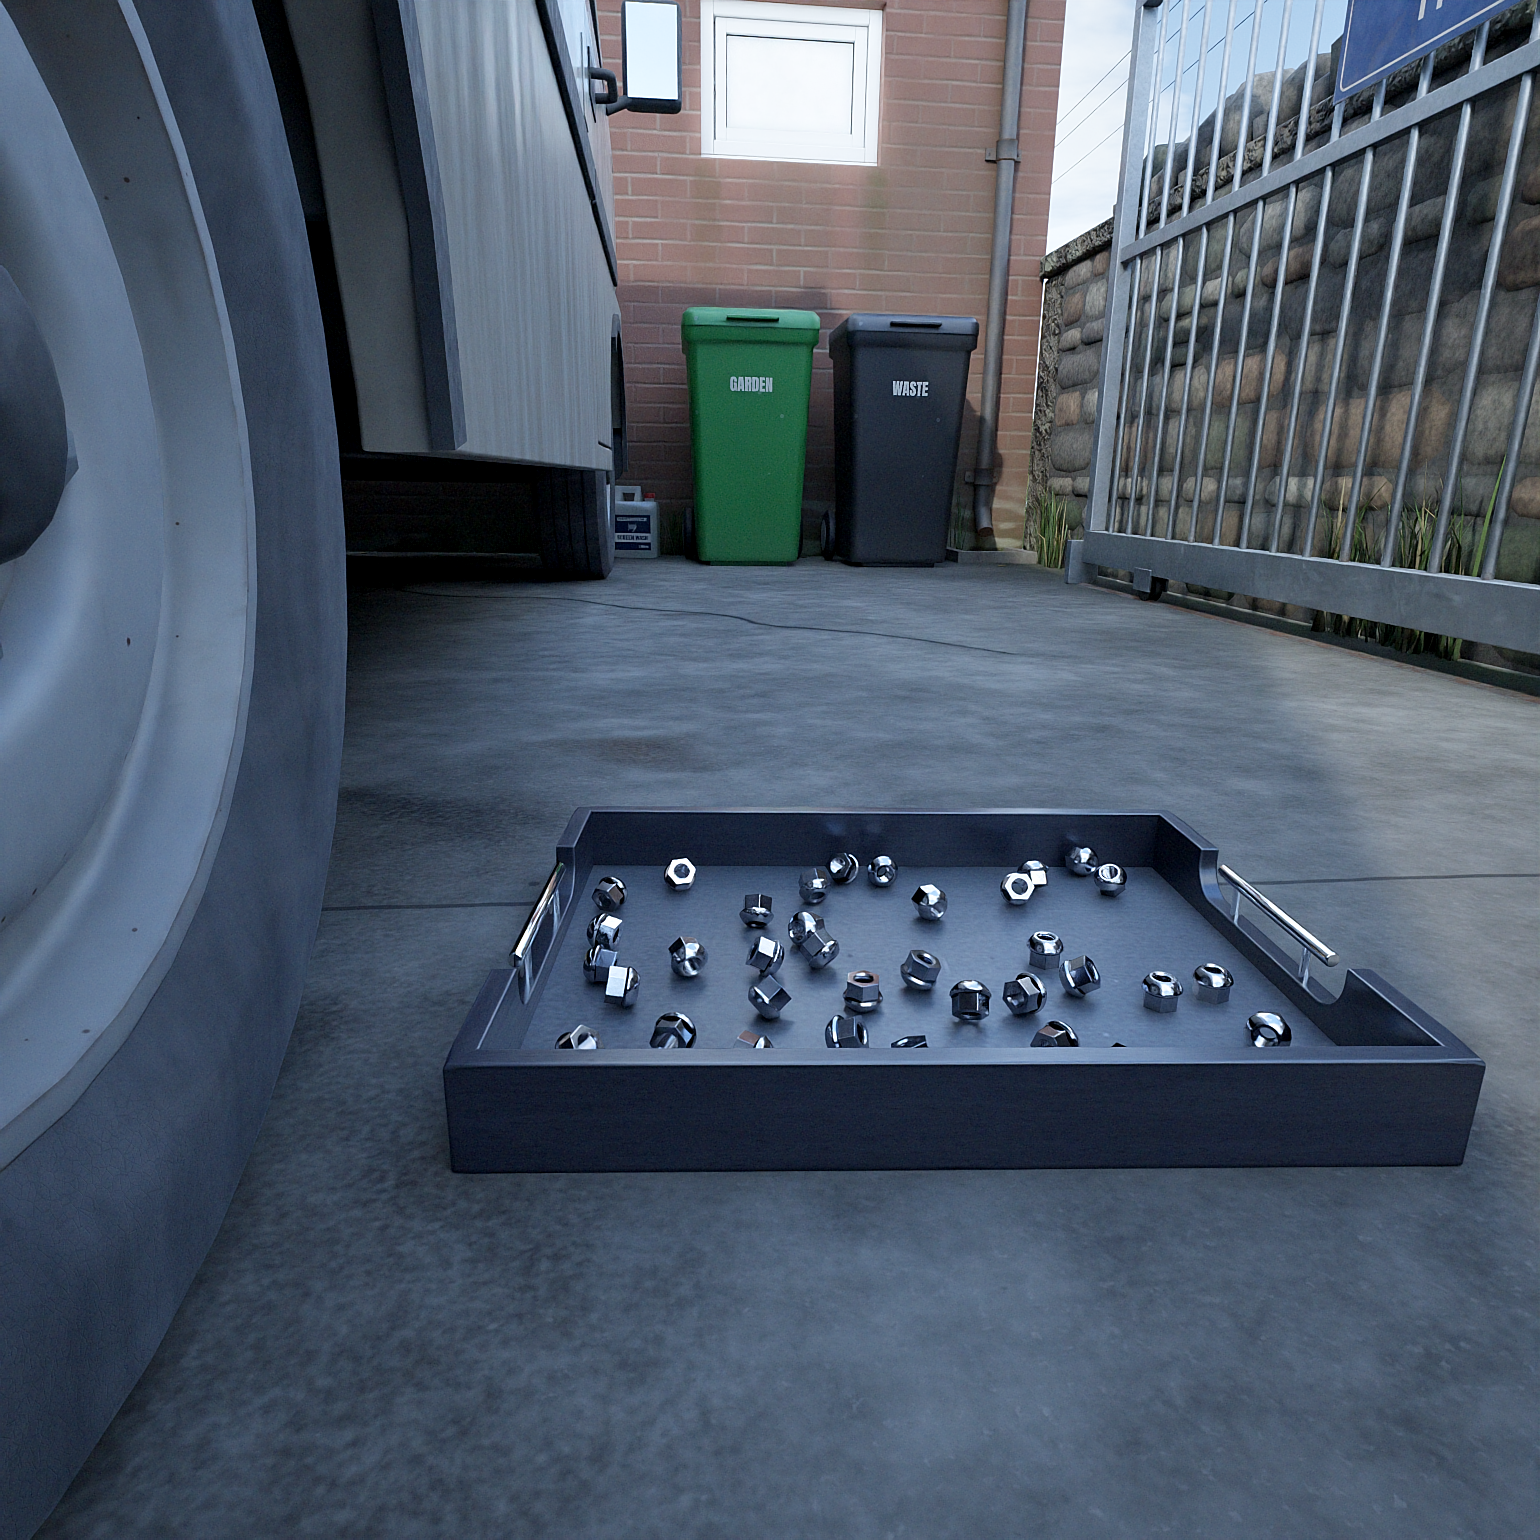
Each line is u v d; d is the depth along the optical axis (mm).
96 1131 325
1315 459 2422
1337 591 2031
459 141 741
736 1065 465
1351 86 1958
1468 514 1965
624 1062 464
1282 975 636
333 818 535
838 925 721
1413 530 1988
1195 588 2965
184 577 449
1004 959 674
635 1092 467
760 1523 320
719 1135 475
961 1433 351
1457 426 1738
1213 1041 579
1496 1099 549
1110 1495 330
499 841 907
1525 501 1830
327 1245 431
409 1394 362
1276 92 2241
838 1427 352
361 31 540
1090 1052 479
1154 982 609
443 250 626
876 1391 367
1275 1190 475
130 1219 325
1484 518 1929
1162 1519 323
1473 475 1953
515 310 1008
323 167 581
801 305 4071
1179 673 1780
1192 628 2345
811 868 826
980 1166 484
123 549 367
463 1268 420
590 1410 357
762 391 3565
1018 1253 434
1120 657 1934
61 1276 291
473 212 792
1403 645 2041
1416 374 1831
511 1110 467
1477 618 1681
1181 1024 597
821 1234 442
